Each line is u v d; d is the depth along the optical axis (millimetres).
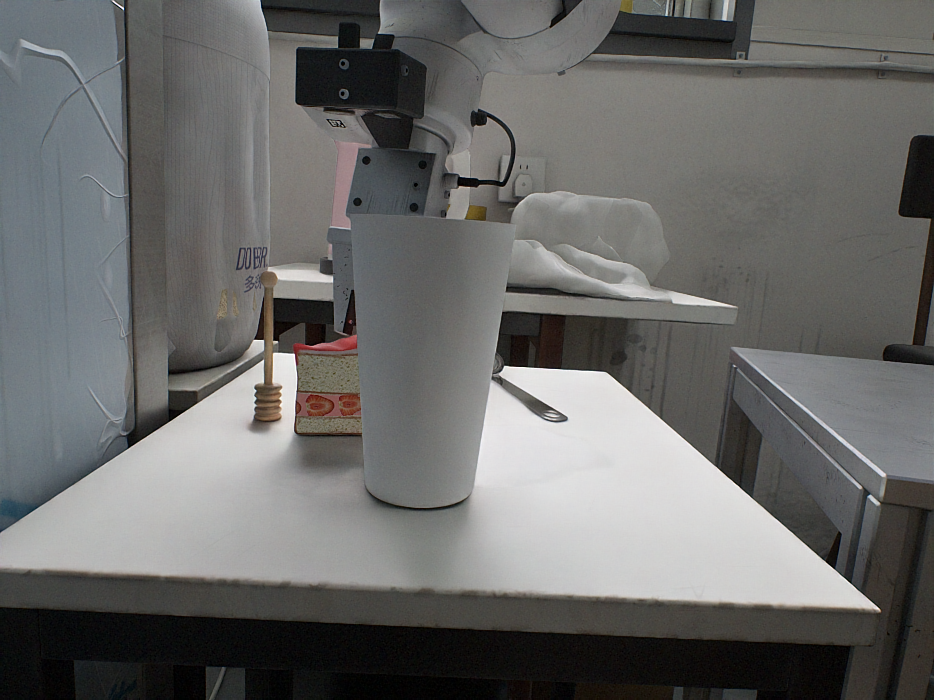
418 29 438
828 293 1294
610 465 422
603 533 321
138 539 285
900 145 1246
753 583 281
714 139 1237
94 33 352
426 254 299
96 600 258
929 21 1207
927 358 985
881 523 330
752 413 621
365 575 268
